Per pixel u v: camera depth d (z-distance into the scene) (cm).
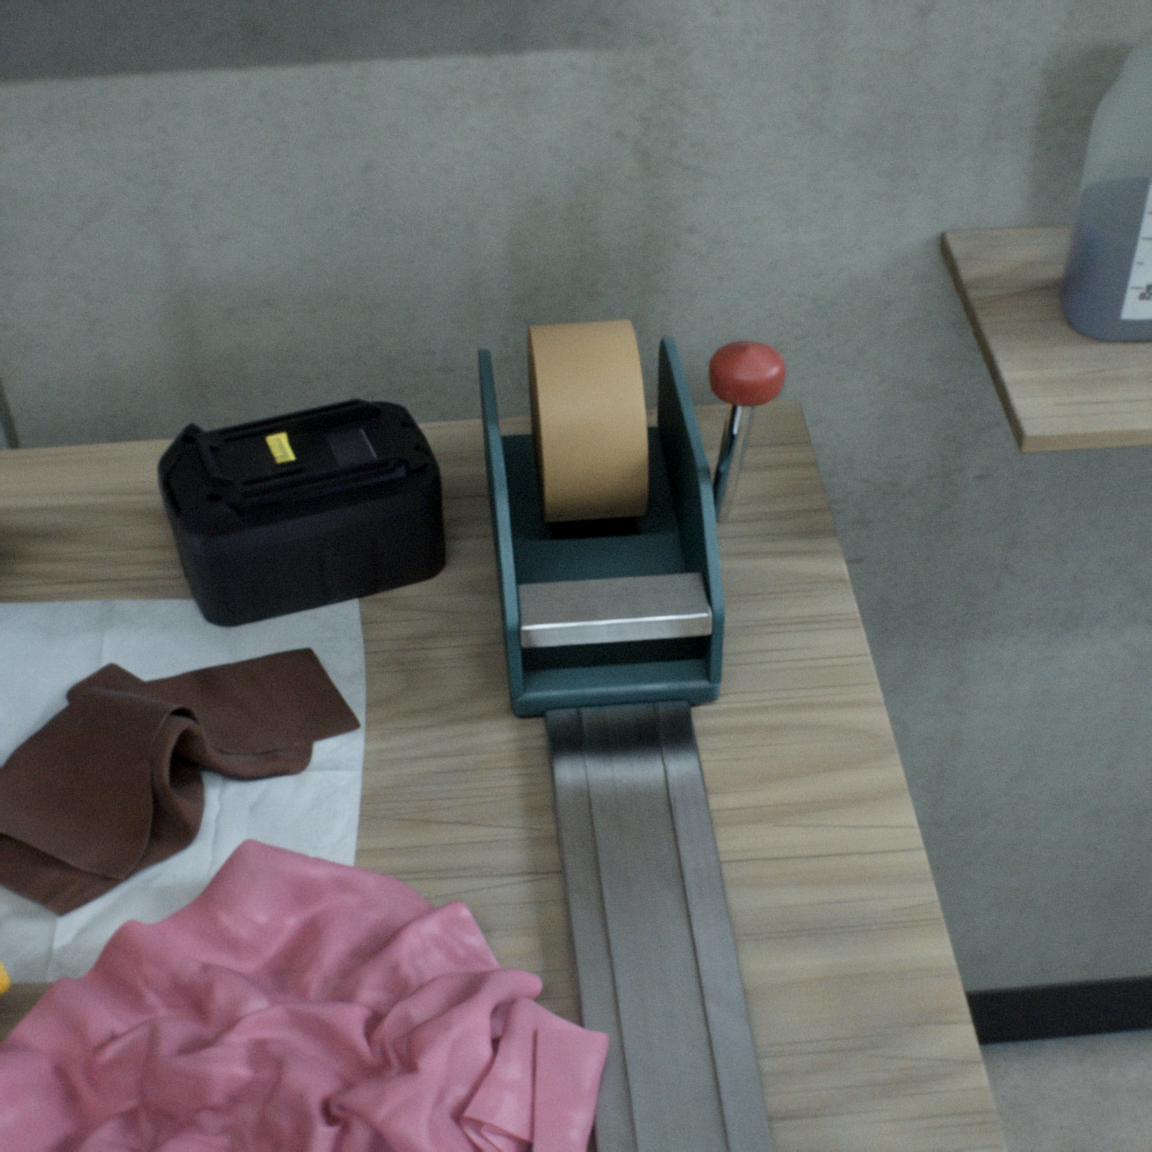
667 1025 89.2
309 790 100.3
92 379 120.9
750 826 98.6
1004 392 107.9
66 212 111.8
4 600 110.2
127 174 110.3
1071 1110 185.3
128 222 112.7
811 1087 88.2
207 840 98.1
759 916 94.8
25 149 108.5
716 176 113.9
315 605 109.1
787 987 91.9
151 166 110.0
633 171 113.1
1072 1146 182.7
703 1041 88.6
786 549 112.4
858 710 103.9
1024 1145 182.8
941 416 129.3
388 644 107.5
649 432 116.3
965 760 157.0
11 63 104.5
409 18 104.7
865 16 106.9
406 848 97.8
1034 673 149.7
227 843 98.0
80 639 107.9
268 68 106.1
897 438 130.4
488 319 120.2
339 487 105.5
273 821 99.0
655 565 108.5
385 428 108.8
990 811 162.5
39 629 108.5
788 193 115.2
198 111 107.7
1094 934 178.1
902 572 140.1
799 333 123.1
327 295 117.8
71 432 123.9
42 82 105.5
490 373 107.3
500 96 108.7
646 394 125.7
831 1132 86.6
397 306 118.8
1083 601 144.1
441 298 118.7
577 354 103.2
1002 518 136.9
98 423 123.5
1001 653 147.6
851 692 104.8
